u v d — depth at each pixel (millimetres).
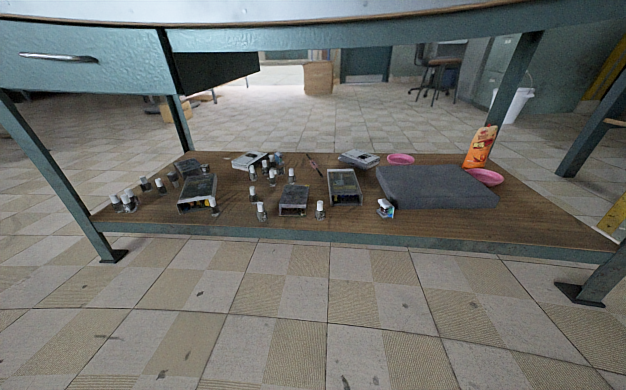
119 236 1091
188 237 1062
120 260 969
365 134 2175
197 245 1017
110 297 832
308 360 639
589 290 752
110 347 701
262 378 613
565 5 456
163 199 977
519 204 870
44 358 700
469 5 427
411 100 3316
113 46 552
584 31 2127
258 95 4124
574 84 2299
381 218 821
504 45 2411
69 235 1117
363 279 841
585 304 769
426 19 477
